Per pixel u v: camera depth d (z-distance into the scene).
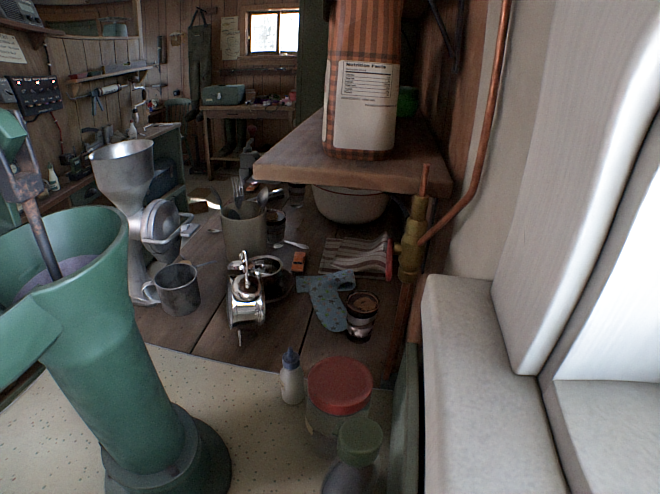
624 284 0.100
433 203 0.462
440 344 0.159
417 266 0.389
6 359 0.139
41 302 0.156
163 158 2.467
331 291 0.736
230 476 0.368
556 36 0.114
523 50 0.182
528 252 0.143
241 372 0.524
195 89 3.448
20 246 0.212
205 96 3.206
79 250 0.250
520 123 0.194
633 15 0.075
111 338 0.215
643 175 0.084
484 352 0.154
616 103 0.080
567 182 0.111
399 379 0.454
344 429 0.230
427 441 0.135
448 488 0.099
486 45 0.264
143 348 0.265
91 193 1.582
